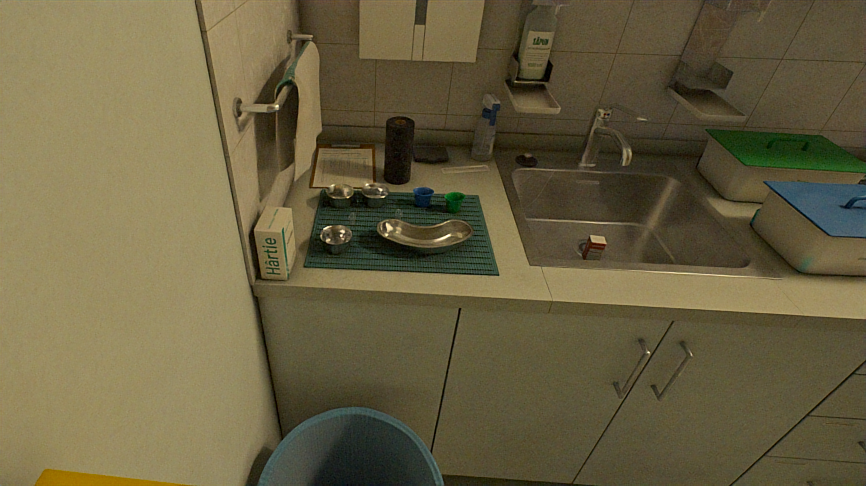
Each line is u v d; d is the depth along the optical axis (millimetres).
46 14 336
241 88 753
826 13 1103
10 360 321
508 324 933
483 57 1215
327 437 1053
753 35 1142
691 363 970
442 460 1284
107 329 433
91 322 408
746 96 1233
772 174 1089
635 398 1055
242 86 757
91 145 395
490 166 1269
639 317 878
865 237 859
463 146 1362
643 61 1196
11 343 321
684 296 881
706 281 916
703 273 931
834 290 902
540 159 1302
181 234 579
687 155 1335
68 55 361
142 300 493
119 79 430
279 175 1048
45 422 358
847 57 1159
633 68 1208
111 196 428
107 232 425
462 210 1088
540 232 1291
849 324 855
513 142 1345
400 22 1055
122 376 463
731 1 1017
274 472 939
